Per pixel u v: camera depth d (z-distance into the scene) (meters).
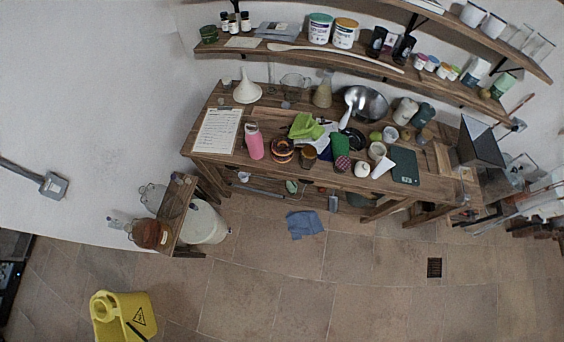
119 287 1.254
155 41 0.727
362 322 1.200
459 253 1.392
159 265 1.387
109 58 0.521
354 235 1.534
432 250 1.433
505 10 0.359
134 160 0.808
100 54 0.476
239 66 1.054
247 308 1.272
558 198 0.606
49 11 0.247
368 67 0.658
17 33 0.196
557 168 0.867
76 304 1.100
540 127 0.683
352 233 1.545
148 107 0.830
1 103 0.210
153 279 1.326
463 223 1.370
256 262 1.441
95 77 0.490
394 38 0.633
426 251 1.434
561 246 1.194
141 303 1.107
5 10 0.151
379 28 0.584
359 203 1.317
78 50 0.386
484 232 1.449
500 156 0.626
